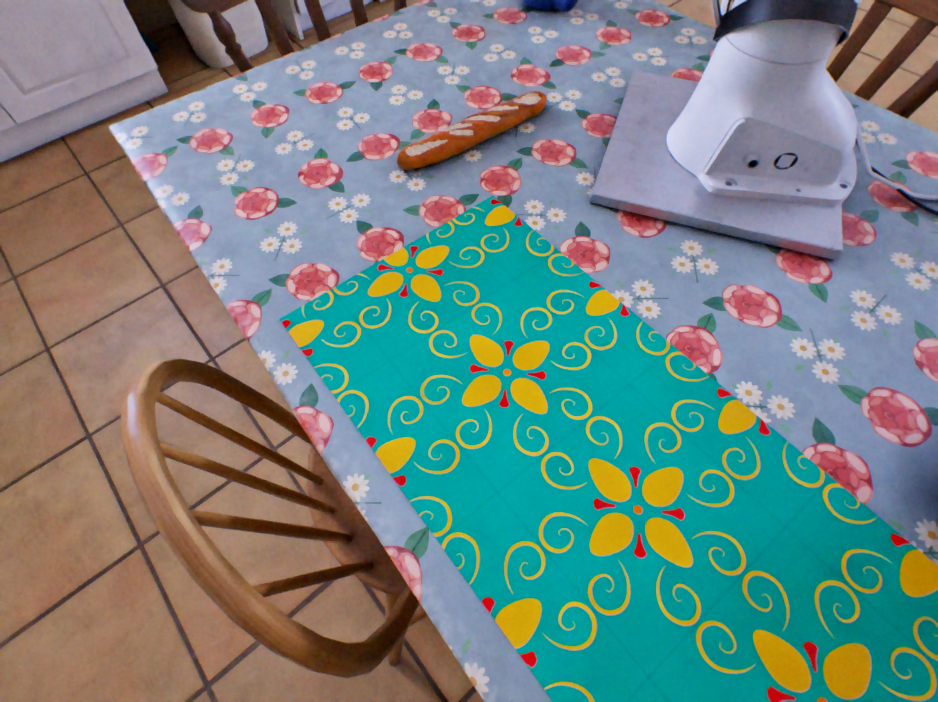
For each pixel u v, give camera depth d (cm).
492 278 57.9
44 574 113.1
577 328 53.9
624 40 84.2
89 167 187.9
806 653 37.9
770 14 48.4
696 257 58.8
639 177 63.8
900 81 202.8
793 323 53.6
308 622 106.6
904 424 47.3
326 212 64.4
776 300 55.3
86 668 103.3
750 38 51.8
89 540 116.7
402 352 52.9
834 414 48.1
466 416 48.9
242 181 68.0
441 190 66.0
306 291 57.7
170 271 159.7
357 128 73.5
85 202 177.8
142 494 39.4
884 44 217.3
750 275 57.2
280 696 99.9
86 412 134.2
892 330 52.8
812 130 55.9
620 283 57.1
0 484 124.4
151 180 68.6
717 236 60.5
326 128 73.7
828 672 37.3
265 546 115.0
